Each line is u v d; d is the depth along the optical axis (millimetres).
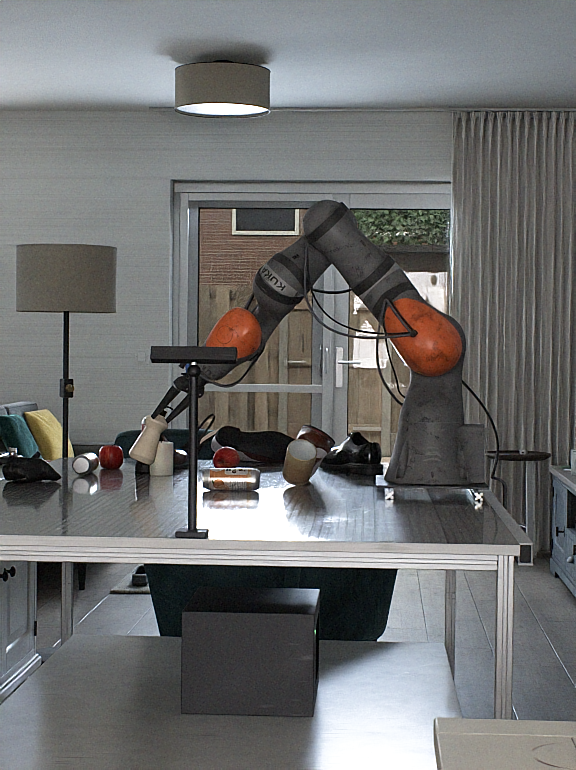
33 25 6272
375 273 3778
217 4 5840
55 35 6472
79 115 8597
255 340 3902
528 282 8348
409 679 4189
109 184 8597
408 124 8477
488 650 5685
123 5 5877
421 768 3311
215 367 3914
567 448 8270
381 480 3813
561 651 5683
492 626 6171
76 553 2870
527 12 5915
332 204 3807
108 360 8626
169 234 8583
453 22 6115
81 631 5961
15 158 8629
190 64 6859
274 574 4905
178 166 8568
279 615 3749
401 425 3782
